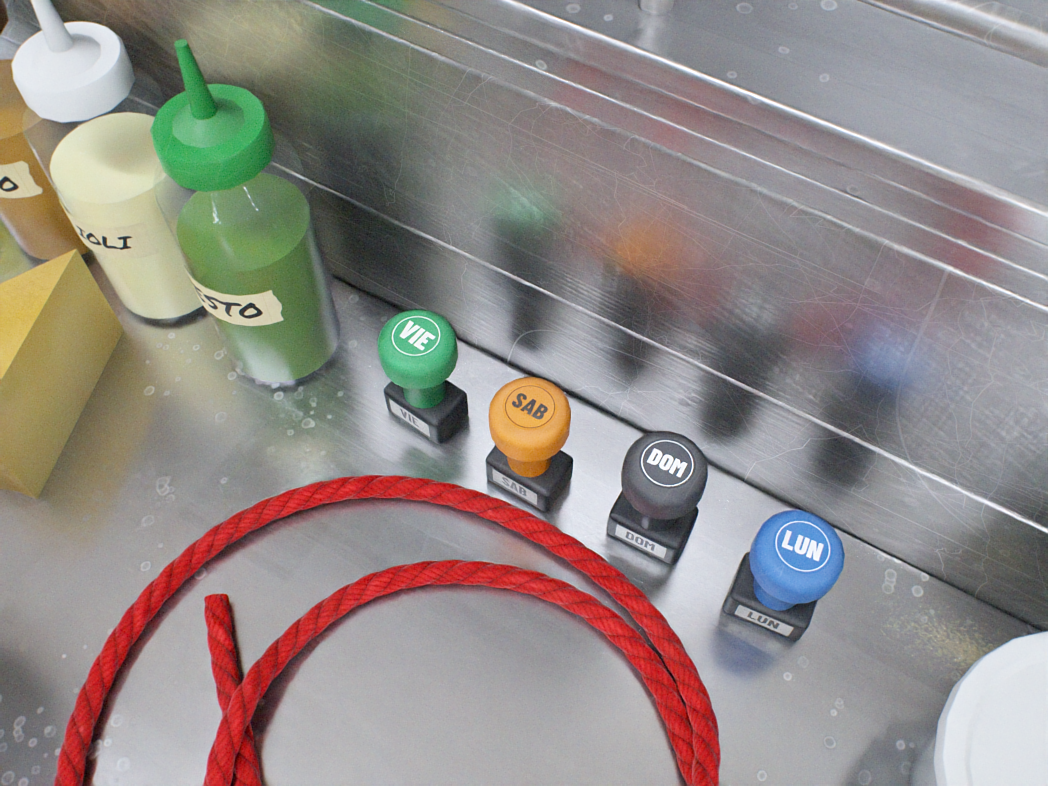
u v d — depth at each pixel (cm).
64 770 41.8
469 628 46.4
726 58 32.5
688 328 43.5
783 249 36.7
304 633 45.0
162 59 49.6
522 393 44.9
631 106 35.4
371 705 44.5
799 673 45.3
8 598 47.0
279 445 51.5
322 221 53.5
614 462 51.0
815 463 46.2
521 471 47.8
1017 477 39.4
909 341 36.9
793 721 44.2
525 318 50.0
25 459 48.1
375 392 53.2
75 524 49.0
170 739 43.6
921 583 47.6
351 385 53.4
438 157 43.7
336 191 50.5
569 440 51.7
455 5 35.4
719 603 47.1
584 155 38.6
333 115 45.5
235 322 48.0
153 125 41.2
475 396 53.1
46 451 49.8
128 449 51.3
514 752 43.4
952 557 46.0
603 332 47.3
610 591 46.6
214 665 44.4
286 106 46.9
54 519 49.2
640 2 33.6
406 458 51.1
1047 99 31.6
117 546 48.4
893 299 35.7
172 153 40.3
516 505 49.7
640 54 32.8
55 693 44.7
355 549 48.4
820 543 41.1
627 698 44.7
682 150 35.6
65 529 48.9
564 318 48.1
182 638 46.0
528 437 43.8
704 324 42.7
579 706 44.5
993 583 45.9
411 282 53.4
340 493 48.9
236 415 52.4
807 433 44.7
